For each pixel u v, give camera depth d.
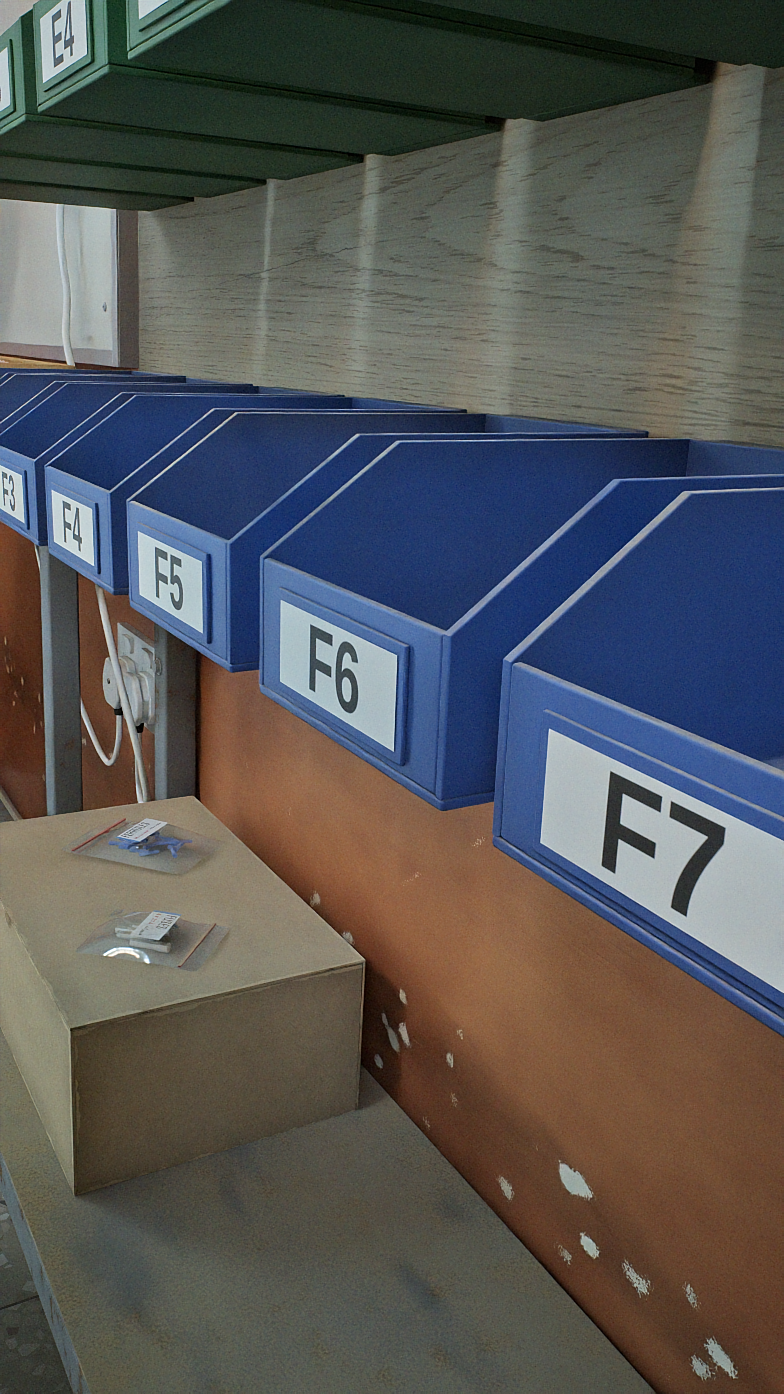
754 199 0.397
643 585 0.252
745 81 0.395
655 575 0.253
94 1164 0.673
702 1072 0.525
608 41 0.380
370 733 0.292
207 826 0.921
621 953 0.567
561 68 0.394
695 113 0.416
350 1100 0.757
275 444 0.472
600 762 0.215
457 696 0.264
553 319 0.495
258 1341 0.581
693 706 0.269
